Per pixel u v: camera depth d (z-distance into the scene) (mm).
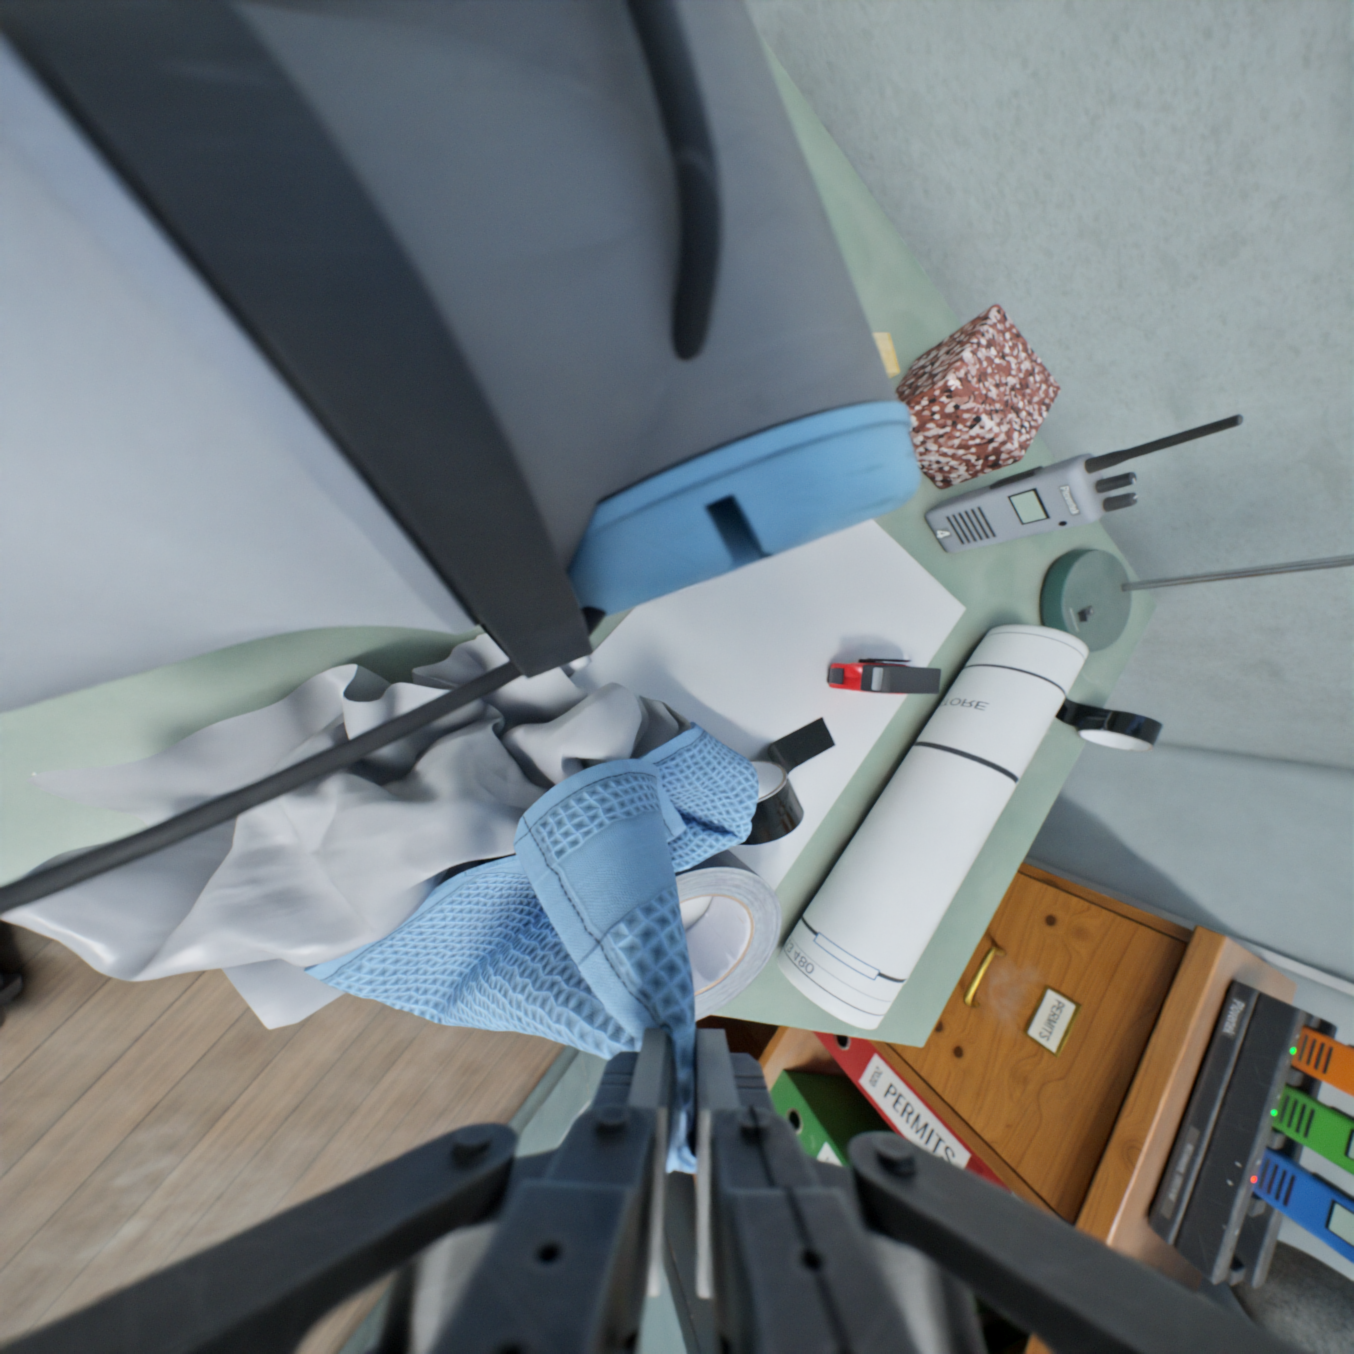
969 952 444
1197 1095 468
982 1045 579
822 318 57
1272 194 266
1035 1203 467
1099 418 423
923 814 316
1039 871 669
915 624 370
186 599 52
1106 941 567
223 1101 793
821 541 320
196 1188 785
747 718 304
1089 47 248
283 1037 823
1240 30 225
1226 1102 453
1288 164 254
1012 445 309
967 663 389
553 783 196
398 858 138
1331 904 683
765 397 55
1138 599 543
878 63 285
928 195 332
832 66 295
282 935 144
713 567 65
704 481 58
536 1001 134
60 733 171
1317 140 243
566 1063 1019
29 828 170
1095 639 460
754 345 54
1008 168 302
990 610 417
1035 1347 404
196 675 186
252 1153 816
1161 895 818
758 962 261
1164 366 364
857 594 339
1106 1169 442
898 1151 56
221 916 141
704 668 287
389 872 137
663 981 102
